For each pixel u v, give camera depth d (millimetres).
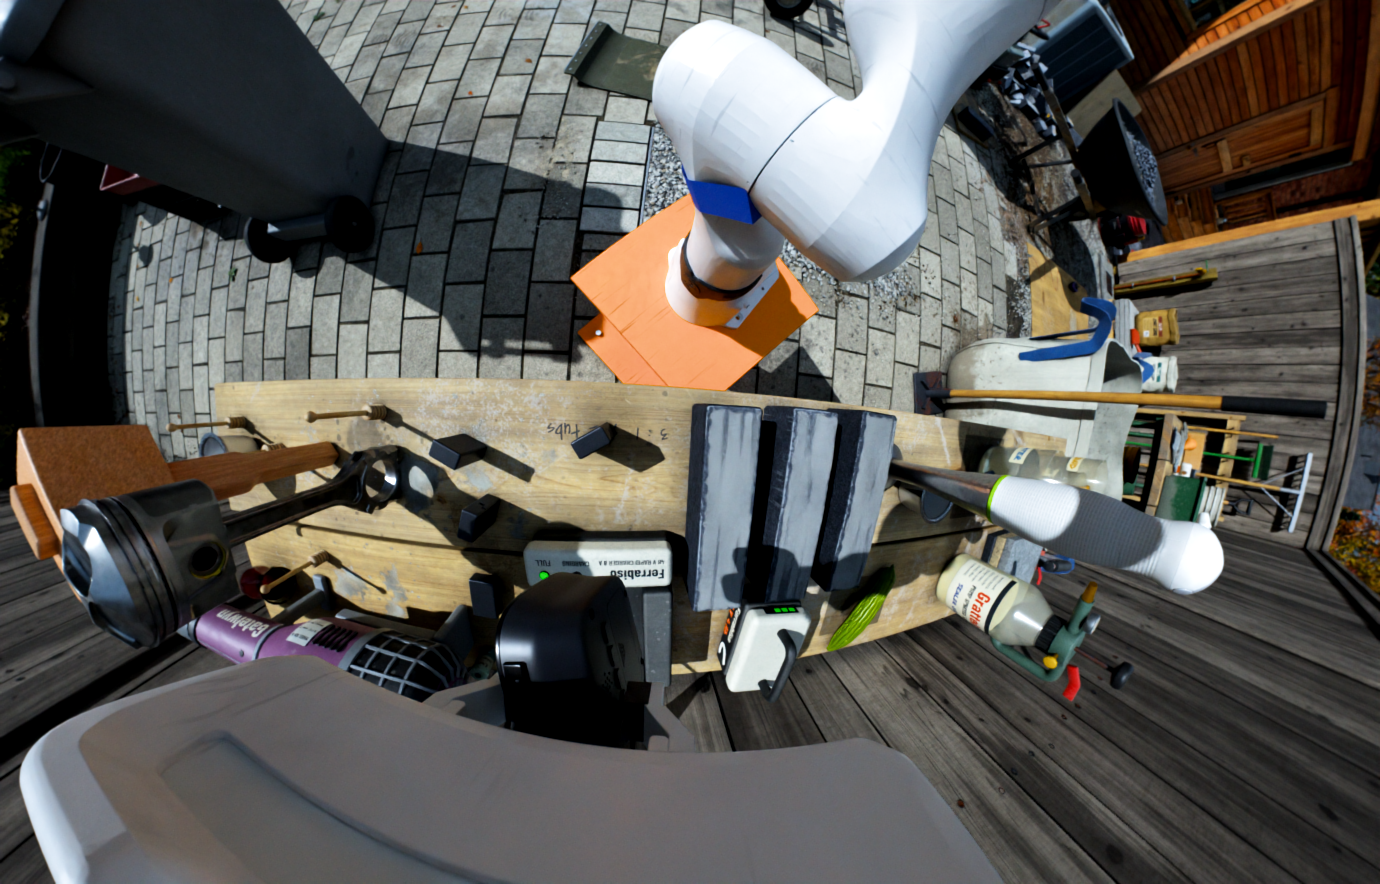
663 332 506
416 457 312
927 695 369
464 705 68
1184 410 1048
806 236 194
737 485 300
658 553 320
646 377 953
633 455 359
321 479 287
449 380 308
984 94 980
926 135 119
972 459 466
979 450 467
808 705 388
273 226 493
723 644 402
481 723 57
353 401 284
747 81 125
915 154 127
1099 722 209
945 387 1190
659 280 491
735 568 316
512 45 640
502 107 703
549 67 696
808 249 206
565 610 95
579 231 858
